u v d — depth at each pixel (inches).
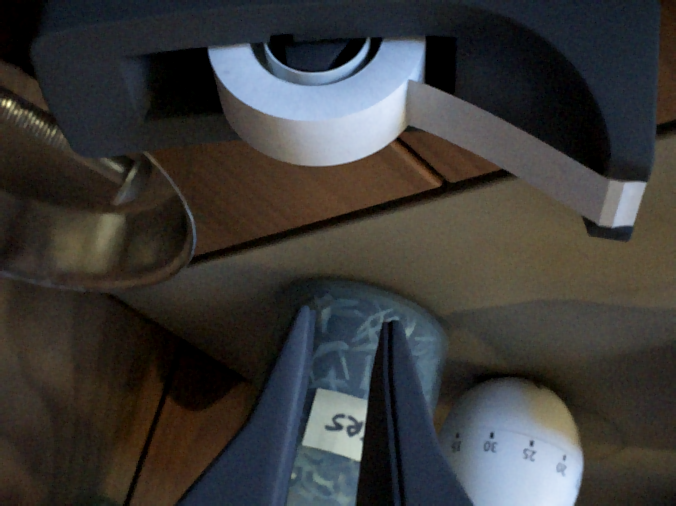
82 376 21.17
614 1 10.40
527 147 10.66
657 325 17.61
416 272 18.02
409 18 10.71
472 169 15.21
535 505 18.92
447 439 19.80
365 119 10.86
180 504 5.14
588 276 16.85
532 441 19.11
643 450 21.87
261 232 18.13
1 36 13.13
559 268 16.86
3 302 20.28
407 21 10.75
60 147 15.10
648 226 15.37
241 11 10.61
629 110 10.03
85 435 21.00
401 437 5.76
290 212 17.36
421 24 10.78
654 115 10.01
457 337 19.65
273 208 17.38
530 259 16.84
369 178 16.01
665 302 16.96
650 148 9.90
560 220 15.75
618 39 10.27
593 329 18.22
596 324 18.05
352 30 10.86
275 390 5.91
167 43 10.91
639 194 10.34
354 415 17.43
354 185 16.26
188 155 15.22
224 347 22.55
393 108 11.02
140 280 17.01
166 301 21.32
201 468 22.79
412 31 10.87
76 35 10.65
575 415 21.25
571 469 19.40
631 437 21.48
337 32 10.89
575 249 16.30
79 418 20.97
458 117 10.98
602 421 21.18
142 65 11.56
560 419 19.61
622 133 9.96
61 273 17.72
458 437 19.56
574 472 19.48
